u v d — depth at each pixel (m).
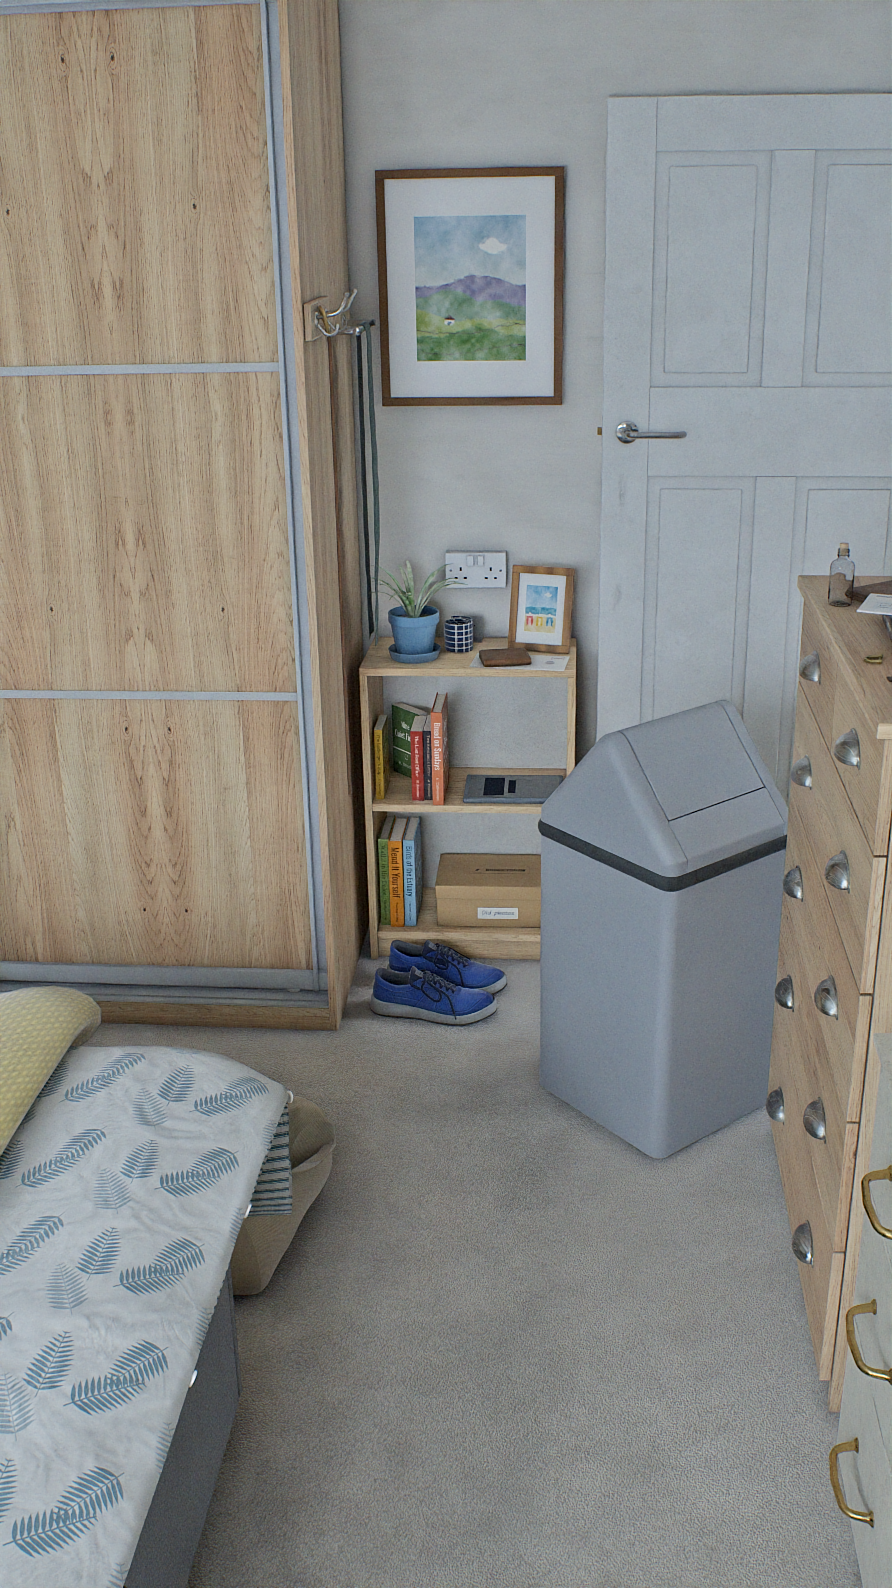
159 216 2.891
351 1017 3.519
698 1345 2.495
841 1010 2.211
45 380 3.030
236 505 3.092
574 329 3.447
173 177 2.862
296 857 3.381
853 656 2.188
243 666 3.222
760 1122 3.091
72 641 3.235
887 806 1.966
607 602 3.579
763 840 2.856
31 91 2.825
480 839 3.920
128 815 3.379
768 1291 2.615
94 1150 1.932
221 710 3.264
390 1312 2.586
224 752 3.301
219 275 2.923
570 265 3.395
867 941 2.041
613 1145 3.028
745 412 3.387
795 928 2.694
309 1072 3.302
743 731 2.930
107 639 3.226
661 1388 2.406
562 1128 3.087
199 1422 2.082
